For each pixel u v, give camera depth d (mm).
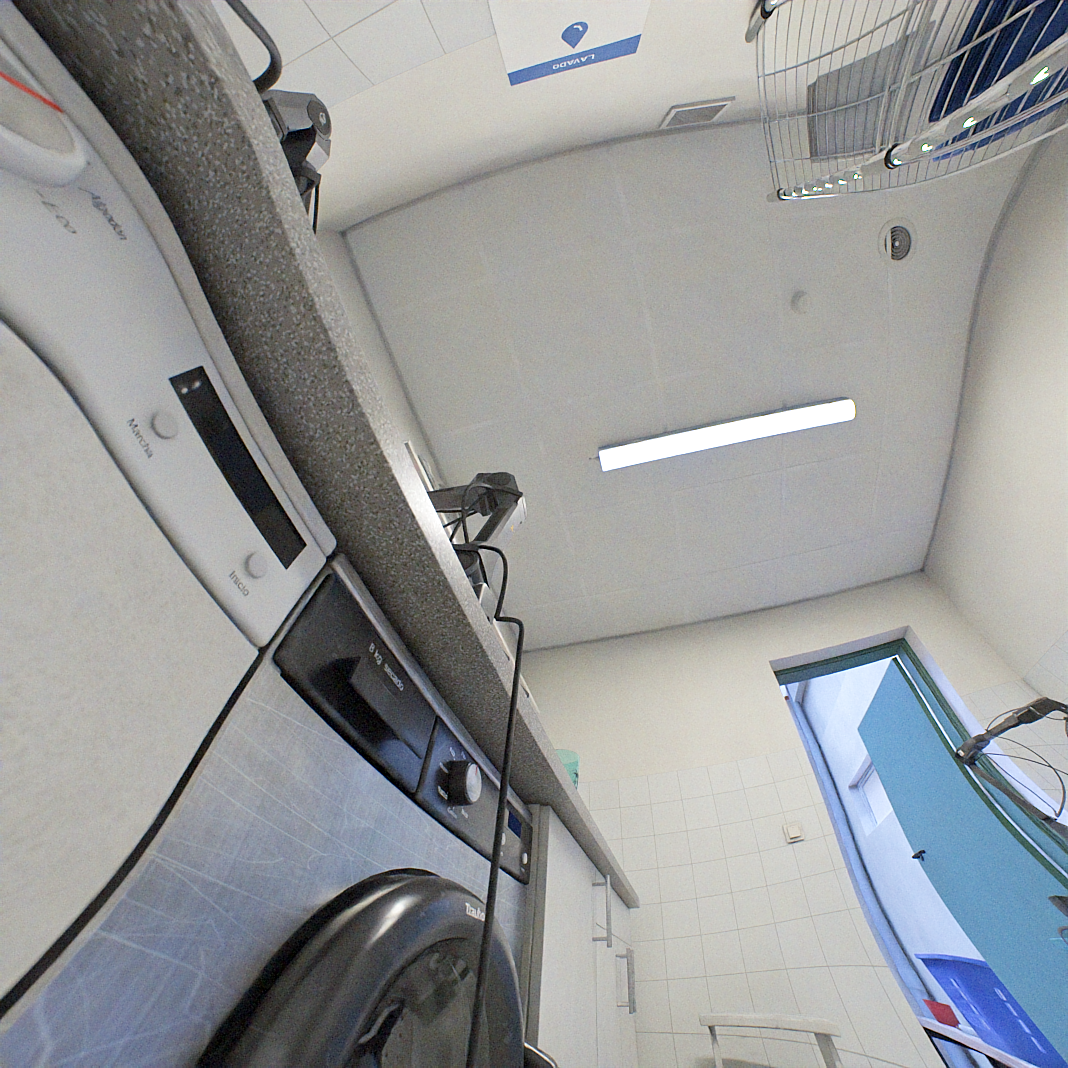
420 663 465
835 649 2147
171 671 179
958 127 360
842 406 1690
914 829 1813
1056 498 1251
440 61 552
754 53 725
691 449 1858
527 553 2342
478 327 1688
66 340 143
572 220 1439
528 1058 315
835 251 1392
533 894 548
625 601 2515
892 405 1736
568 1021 485
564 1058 439
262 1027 148
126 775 141
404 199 1354
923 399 1694
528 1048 322
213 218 219
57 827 117
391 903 244
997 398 1423
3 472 122
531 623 2655
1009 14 401
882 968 991
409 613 419
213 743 192
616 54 643
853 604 2301
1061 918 1194
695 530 2208
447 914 279
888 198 1230
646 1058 982
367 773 310
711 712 2061
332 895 230
